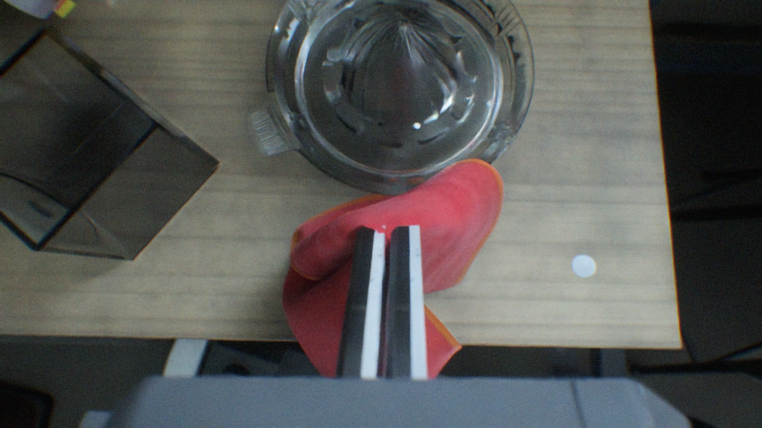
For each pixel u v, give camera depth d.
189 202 0.268
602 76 0.286
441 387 0.077
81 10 0.290
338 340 0.196
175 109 0.279
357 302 0.109
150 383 0.080
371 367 0.093
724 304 0.873
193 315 0.256
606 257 0.265
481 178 0.191
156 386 0.080
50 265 0.260
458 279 0.249
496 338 0.256
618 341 0.257
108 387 0.831
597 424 0.071
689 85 0.956
